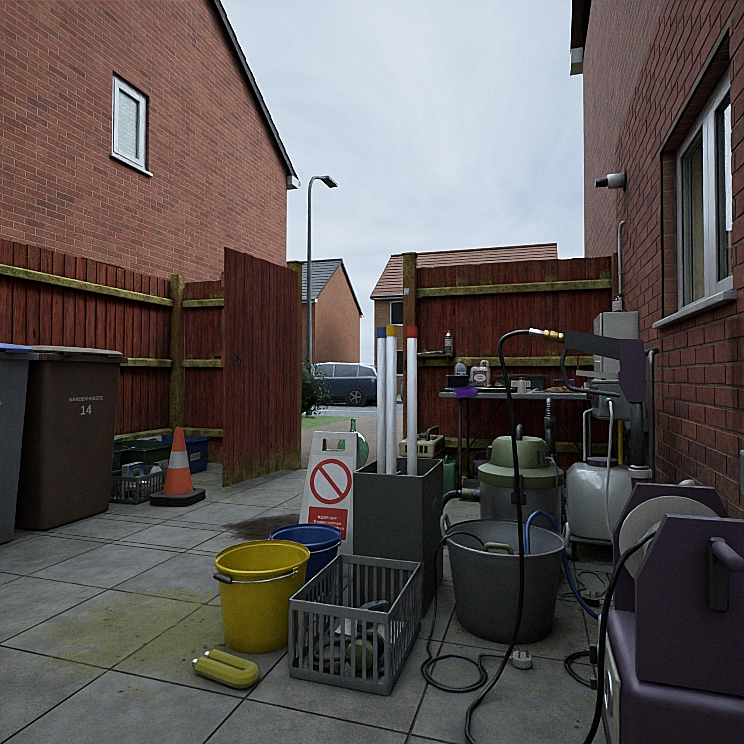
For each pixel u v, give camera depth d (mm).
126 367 4591
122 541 2659
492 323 4290
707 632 865
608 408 2362
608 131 4515
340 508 2271
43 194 5191
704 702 859
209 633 1712
